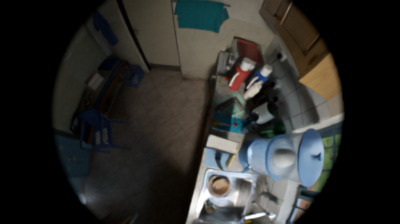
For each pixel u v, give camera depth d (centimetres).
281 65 71.1
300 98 48.5
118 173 131.8
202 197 58.7
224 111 81.9
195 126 168.0
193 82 198.5
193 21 83.5
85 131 106.6
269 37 82.5
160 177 136.9
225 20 80.5
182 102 182.3
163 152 151.2
